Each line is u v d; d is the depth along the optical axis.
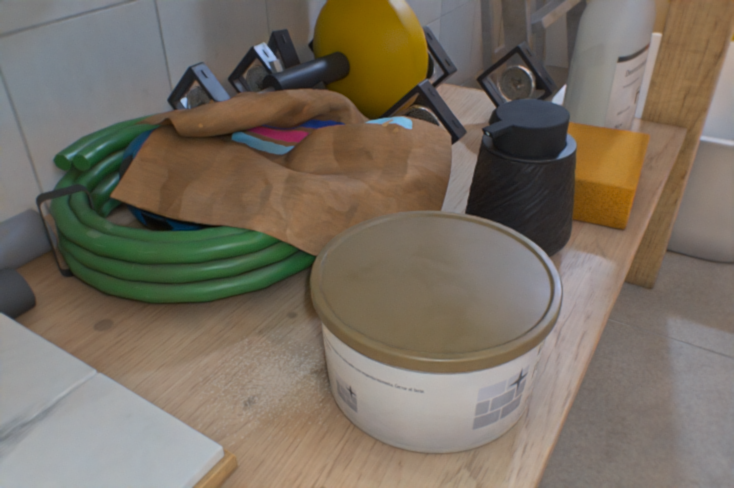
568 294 0.514
